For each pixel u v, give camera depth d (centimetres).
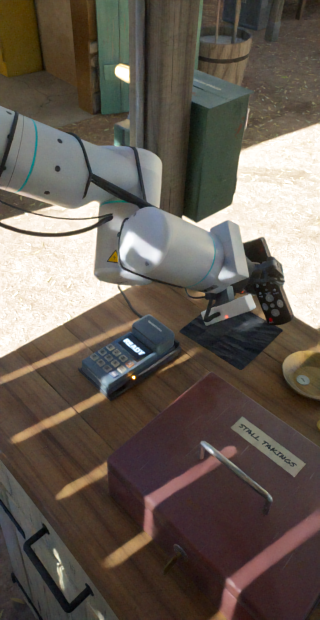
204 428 79.4
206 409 82.1
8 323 241.6
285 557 66.2
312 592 63.6
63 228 301.9
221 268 82.1
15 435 88.6
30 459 85.3
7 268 272.4
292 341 106.8
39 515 88.5
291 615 61.8
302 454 76.8
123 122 112.1
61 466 84.4
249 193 336.9
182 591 71.7
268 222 311.8
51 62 476.4
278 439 78.5
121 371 93.9
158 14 89.9
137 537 76.5
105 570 73.3
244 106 109.5
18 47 465.1
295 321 111.3
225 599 67.0
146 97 100.2
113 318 110.6
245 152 380.3
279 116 427.4
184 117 104.6
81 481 82.6
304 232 304.5
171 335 98.9
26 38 466.2
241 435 78.7
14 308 249.3
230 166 116.8
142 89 98.6
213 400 83.4
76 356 102.1
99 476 83.2
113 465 74.5
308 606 62.6
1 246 286.6
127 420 91.2
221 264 81.8
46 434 88.8
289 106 442.2
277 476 74.0
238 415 81.4
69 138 76.1
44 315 246.2
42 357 101.8
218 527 68.5
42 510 81.5
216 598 68.9
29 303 252.3
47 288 261.2
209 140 107.1
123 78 117.8
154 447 76.8
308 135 401.7
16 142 70.1
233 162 116.8
